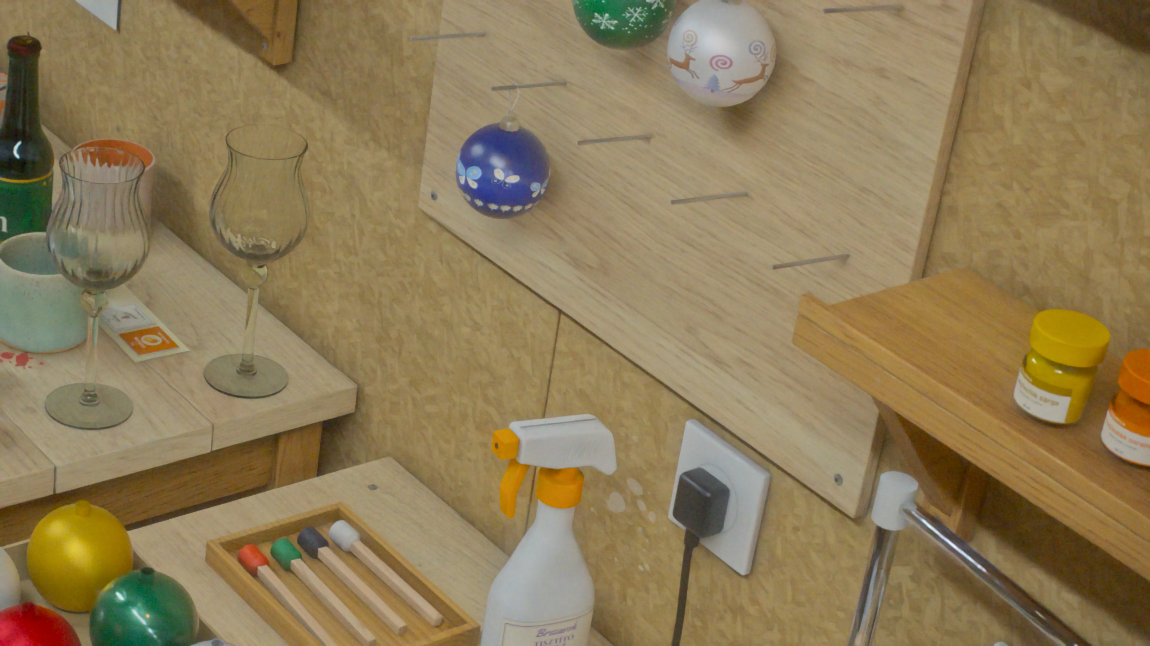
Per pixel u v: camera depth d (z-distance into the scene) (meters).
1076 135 1.376
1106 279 1.379
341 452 2.109
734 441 1.677
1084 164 1.376
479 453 1.936
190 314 2.135
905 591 1.567
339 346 2.077
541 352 1.841
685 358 1.681
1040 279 1.420
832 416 1.571
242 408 2.002
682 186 1.648
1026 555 1.473
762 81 1.504
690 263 1.657
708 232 1.635
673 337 1.687
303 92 2.044
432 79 1.887
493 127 1.716
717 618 1.731
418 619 1.822
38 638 1.617
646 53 1.651
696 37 1.490
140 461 1.944
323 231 2.061
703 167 1.626
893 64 1.464
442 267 1.926
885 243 1.500
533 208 1.790
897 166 1.479
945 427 1.303
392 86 1.933
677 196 1.654
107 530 1.743
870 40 1.476
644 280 1.701
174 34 2.204
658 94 1.649
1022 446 1.260
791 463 1.613
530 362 1.855
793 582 1.655
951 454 1.459
